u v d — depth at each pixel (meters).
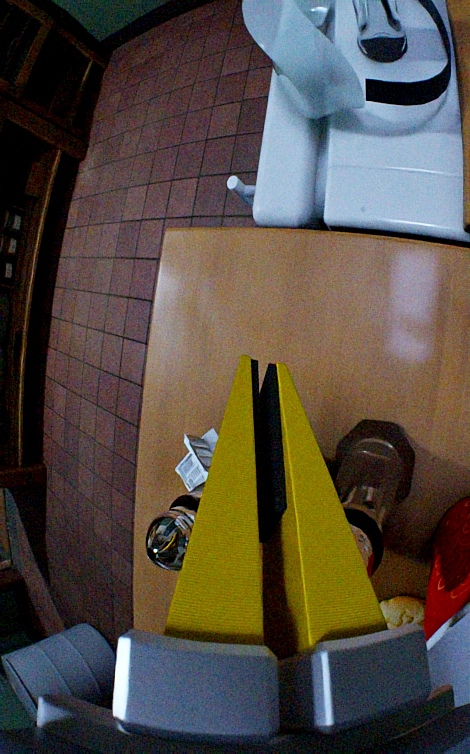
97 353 1.568
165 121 1.511
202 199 1.348
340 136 0.230
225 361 0.222
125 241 1.540
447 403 0.159
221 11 1.450
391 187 0.210
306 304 0.201
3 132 1.660
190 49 1.507
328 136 0.251
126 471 1.423
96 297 1.606
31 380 1.900
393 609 0.148
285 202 0.250
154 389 0.248
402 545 0.160
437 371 0.163
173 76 1.534
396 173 0.209
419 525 0.158
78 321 1.668
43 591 1.826
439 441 0.159
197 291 0.237
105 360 1.535
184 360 0.237
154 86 1.598
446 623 0.060
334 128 0.232
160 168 1.484
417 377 0.168
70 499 1.630
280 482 0.057
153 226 1.461
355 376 0.184
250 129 1.277
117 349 1.499
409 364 0.171
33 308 1.952
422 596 0.149
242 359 0.077
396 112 0.211
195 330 0.235
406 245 0.176
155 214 1.463
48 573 1.772
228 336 0.223
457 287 0.161
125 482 1.422
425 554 0.153
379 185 0.214
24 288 1.695
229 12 1.419
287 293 0.207
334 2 0.256
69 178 1.889
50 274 1.869
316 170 0.253
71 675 1.073
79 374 1.630
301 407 0.070
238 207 1.268
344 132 0.228
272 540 0.059
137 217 1.517
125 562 1.402
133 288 1.482
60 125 1.680
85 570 1.557
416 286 0.172
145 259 1.465
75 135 1.811
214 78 1.402
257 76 1.290
